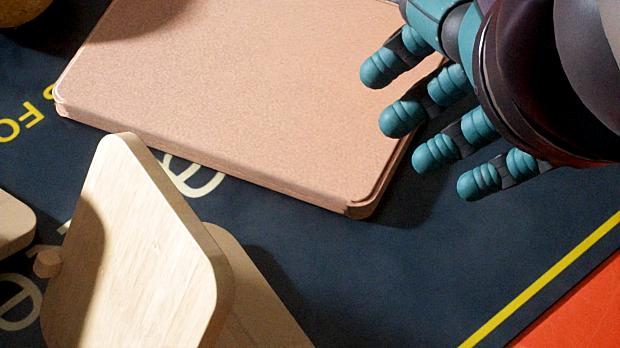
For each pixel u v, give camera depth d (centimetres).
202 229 71.7
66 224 86.6
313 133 88.0
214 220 86.5
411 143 89.2
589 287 84.0
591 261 84.7
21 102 91.2
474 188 68.9
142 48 91.6
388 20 92.4
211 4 93.3
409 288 84.0
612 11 41.2
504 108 52.1
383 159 87.0
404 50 70.1
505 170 68.5
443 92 70.3
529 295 83.6
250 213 86.8
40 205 87.3
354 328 82.7
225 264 70.8
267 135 88.0
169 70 90.6
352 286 84.1
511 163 68.2
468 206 86.8
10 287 84.4
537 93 50.0
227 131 88.2
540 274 84.3
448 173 88.0
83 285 78.5
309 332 82.6
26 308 83.7
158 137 88.2
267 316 81.6
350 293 83.9
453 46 58.8
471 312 83.1
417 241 85.6
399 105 71.3
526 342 82.3
